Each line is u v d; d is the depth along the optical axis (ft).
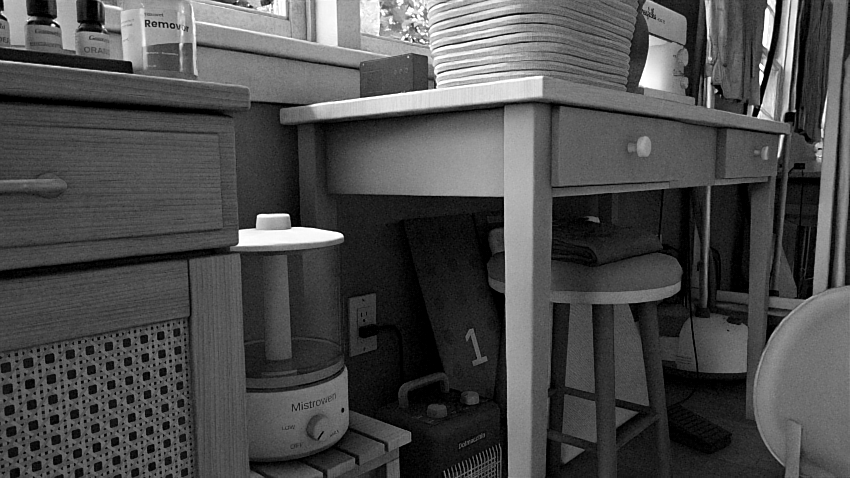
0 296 1.412
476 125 2.714
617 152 2.904
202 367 1.790
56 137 1.468
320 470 2.452
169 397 1.747
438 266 4.385
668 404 5.721
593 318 3.321
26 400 1.484
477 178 2.735
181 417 1.777
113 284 1.594
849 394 3.288
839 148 6.935
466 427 3.322
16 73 1.375
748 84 6.248
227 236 1.823
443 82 2.767
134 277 1.632
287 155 3.556
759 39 6.394
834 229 7.749
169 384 1.745
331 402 2.561
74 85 1.462
